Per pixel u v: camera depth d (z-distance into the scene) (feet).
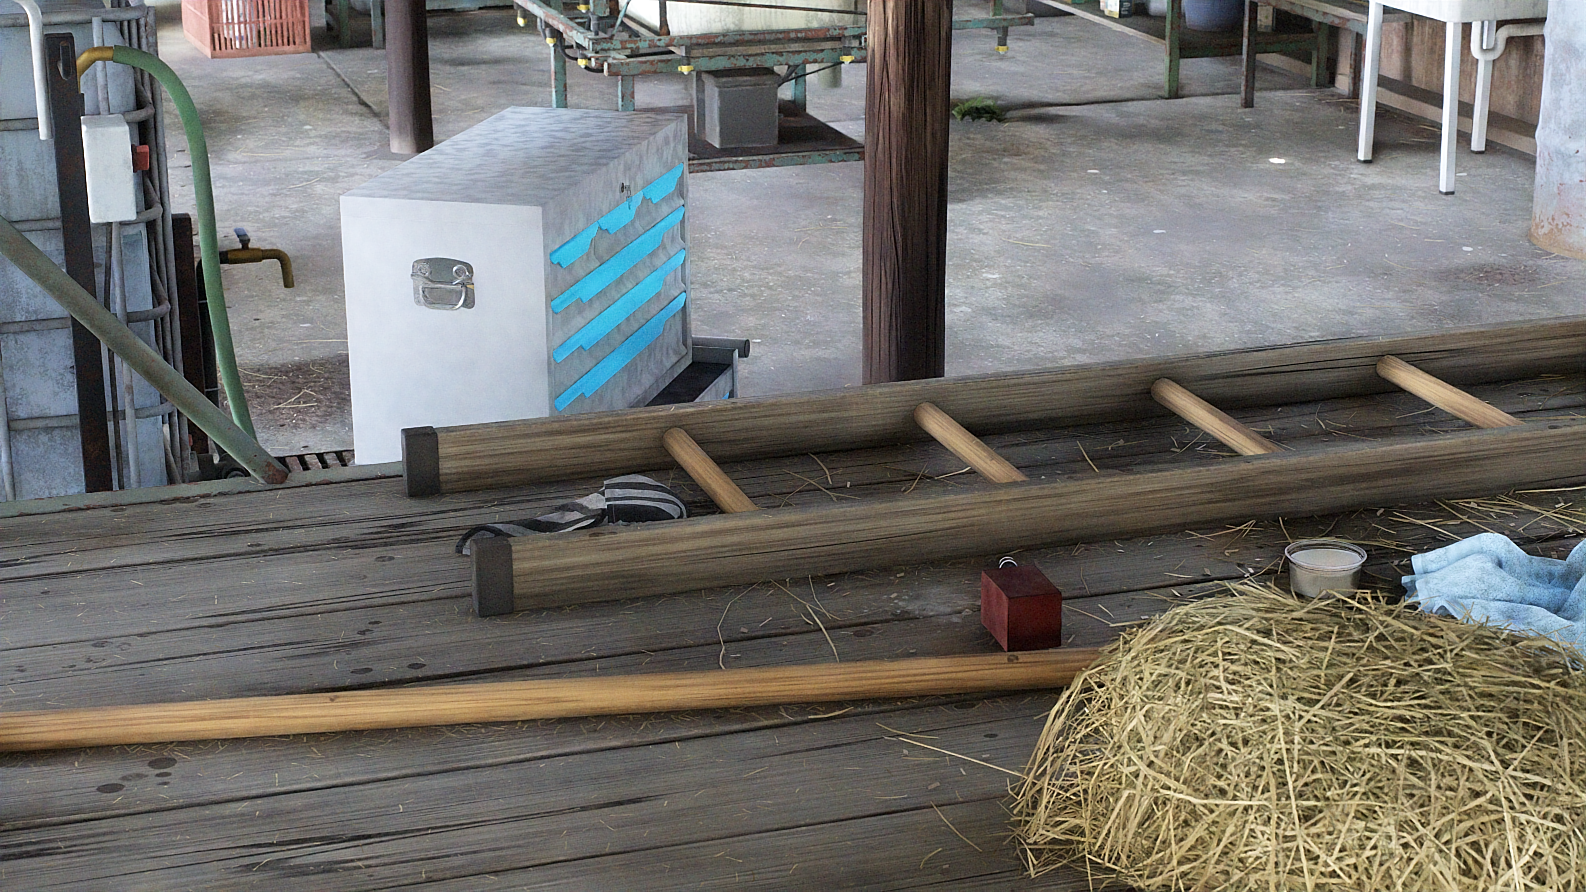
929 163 14.387
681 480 9.317
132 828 6.765
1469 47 30.804
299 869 6.542
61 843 6.688
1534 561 8.105
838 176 28.134
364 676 7.666
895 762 7.103
